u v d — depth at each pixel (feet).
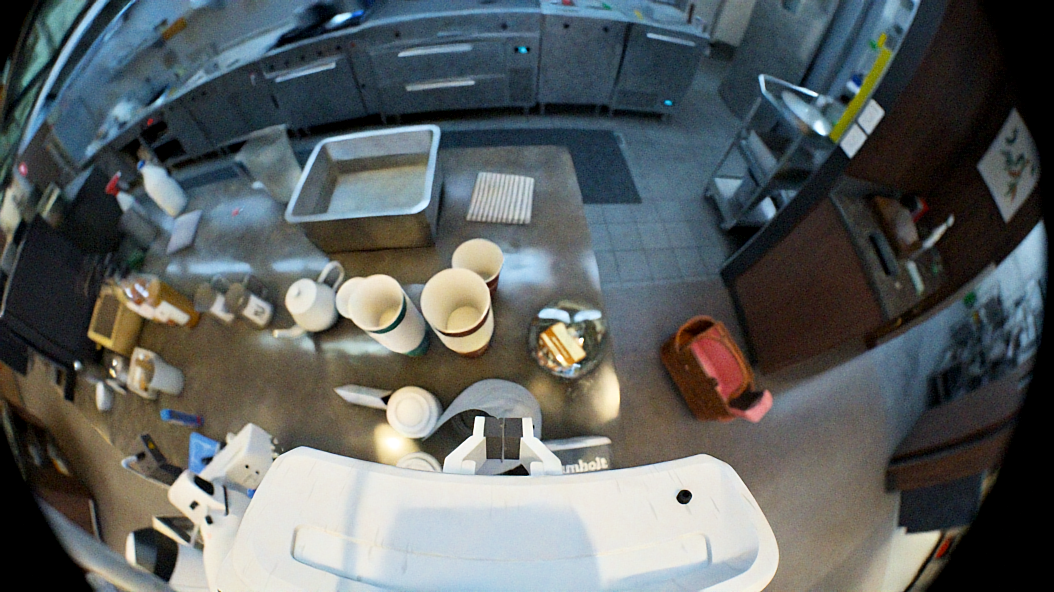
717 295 5.260
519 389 0.908
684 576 0.172
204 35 5.551
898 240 2.229
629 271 5.544
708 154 7.455
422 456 1.485
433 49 5.972
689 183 6.804
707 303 5.179
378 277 1.340
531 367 1.803
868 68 6.397
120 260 2.098
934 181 2.236
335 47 5.462
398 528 0.247
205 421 1.415
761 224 5.441
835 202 2.695
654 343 4.821
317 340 1.844
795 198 3.450
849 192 2.689
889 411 3.302
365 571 0.188
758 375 4.383
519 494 0.310
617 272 5.533
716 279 5.442
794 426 3.764
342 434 1.537
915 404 3.073
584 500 0.297
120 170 6.199
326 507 0.251
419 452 1.504
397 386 1.721
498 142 7.326
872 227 2.474
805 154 4.598
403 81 6.584
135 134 5.331
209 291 1.721
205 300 1.693
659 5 5.991
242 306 1.610
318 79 6.104
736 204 5.645
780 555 2.410
